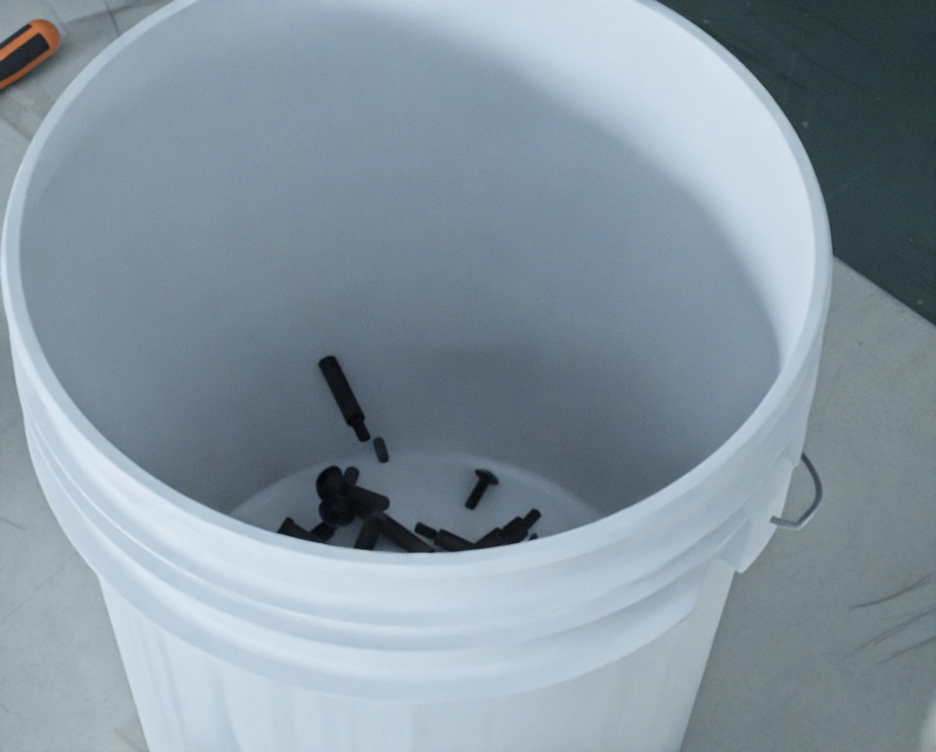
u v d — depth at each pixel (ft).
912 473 3.975
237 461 3.772
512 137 3.311
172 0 4.629
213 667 2.864
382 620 2.572
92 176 3.001
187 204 3.250
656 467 3.628
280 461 3.855
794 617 3.797
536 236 3.456
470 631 2.622
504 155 3.344
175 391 3.497
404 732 2.857
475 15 3.138
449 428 3.888
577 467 3.830
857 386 4.085
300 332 3.625
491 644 2.616
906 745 3.660
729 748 3.650
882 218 7.422
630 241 3.343
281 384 3.701
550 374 3.691
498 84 3.235
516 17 3.125
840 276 4.235
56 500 2.859
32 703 3.672
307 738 2.918
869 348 4.136
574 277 3.485
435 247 3.527
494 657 2.707
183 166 3.190
